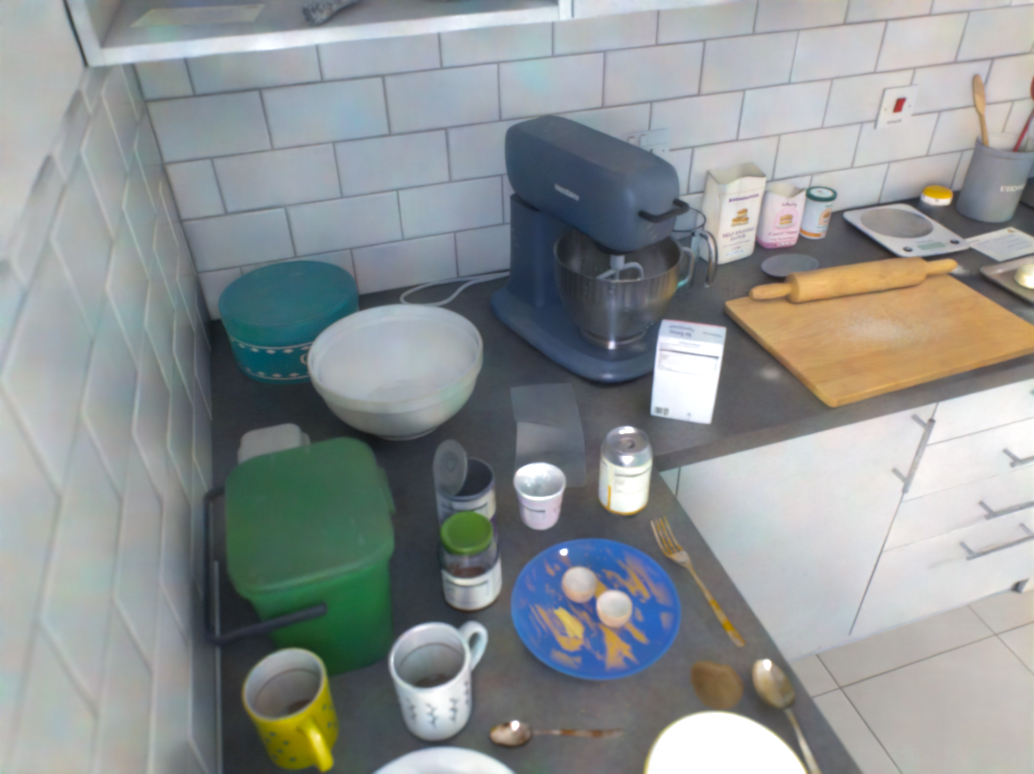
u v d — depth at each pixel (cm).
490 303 146.1
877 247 165.9
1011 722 176.3
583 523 104.8
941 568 172.4
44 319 56.4
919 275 145.8
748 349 136.7
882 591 170.0
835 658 190.2
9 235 55.3
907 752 171.4
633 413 123.3
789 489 137.6
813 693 182.9
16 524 44.7
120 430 70.2
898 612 178.1
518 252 140.7
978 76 169.4
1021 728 175.2
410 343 129.4
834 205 178.5
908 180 181.1
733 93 154.3
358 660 86.7
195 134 127.9
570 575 94.6
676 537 102.5
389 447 118.0
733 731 76.1
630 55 143.2
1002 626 196.4
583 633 90.3
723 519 136.6
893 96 165.3
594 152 119.3
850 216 173.5
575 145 121.8
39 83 70.7
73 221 69.4
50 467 51.6
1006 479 159.1
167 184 129.2
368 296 153.9
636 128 152.0
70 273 65.0
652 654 86.7
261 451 112.5
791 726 81.6
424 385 128.1
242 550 77.2
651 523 102.1
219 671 87.7
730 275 157.6
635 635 89.8
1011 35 166.9
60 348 58.6
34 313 54.7
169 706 67.2
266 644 90.8
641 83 147.0
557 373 132.2
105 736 51.3
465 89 137.4
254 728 82.6
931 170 181.5
